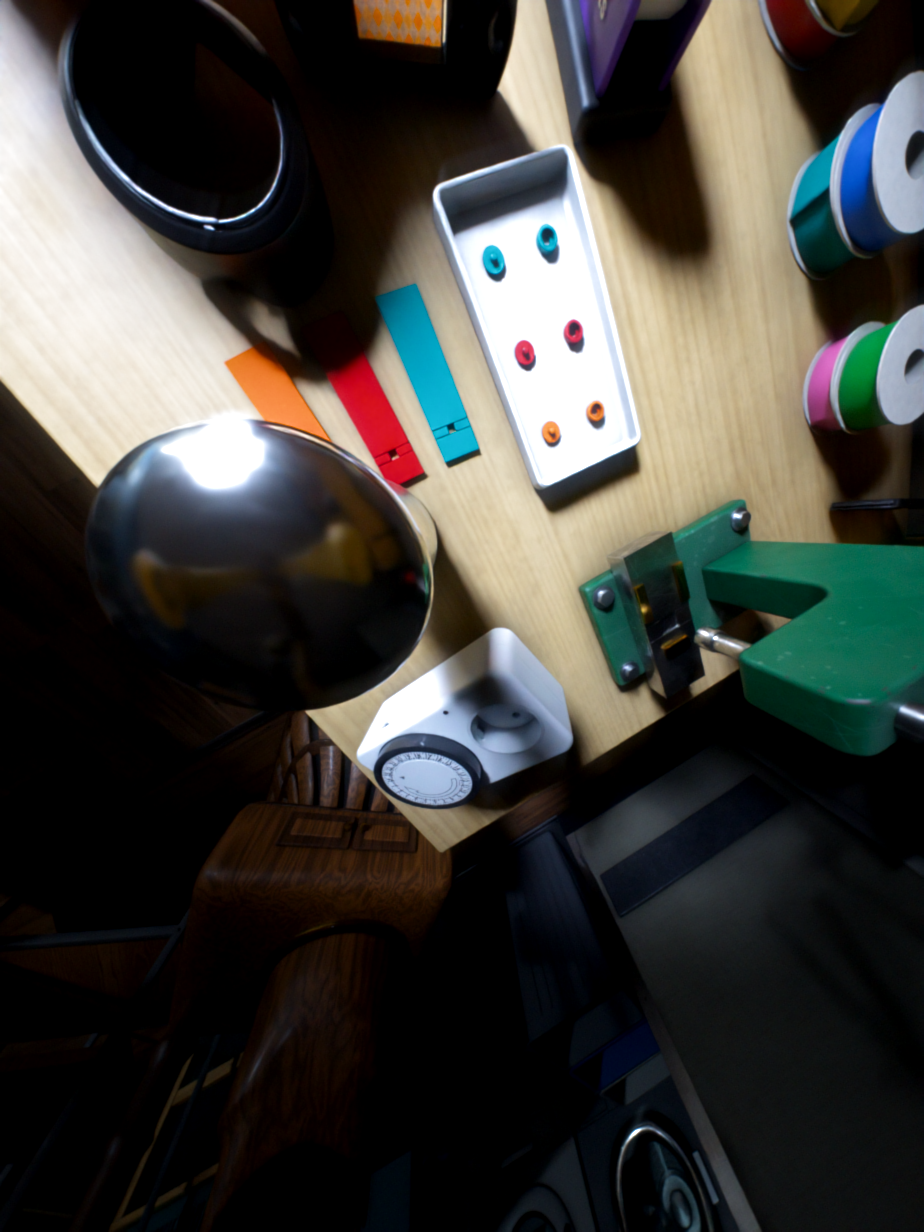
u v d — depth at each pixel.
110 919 0.965
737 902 0.924
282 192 0.107
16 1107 0.609
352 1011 0.349
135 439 0.142
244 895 0.367
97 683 0.818
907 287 0.216
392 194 0.138
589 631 0.238
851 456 0.250
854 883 0.845
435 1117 1.912
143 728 0.881
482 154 0.141
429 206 0.142
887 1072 0.602
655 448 0.206
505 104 0.137
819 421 0.223
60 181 0.113
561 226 0.154
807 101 0.165
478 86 0.130
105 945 0.783
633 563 0.190
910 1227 0.474
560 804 1.401
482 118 0.137
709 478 0.223
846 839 0.927
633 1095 1.309
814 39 0.148
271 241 0.112
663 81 0.133
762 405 0.216
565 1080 1.807
